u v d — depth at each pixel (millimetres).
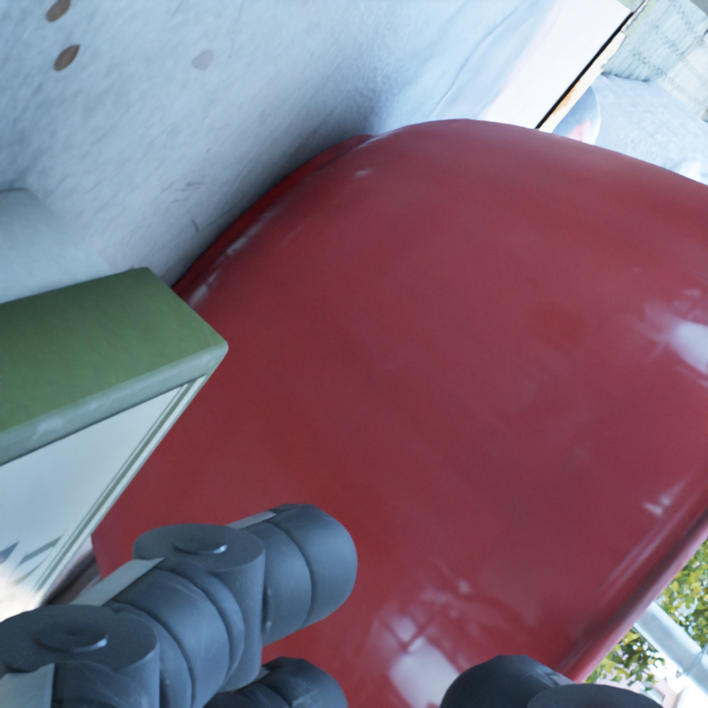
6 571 234
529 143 396
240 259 365
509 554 307
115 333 230
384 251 350
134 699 161
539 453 316
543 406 321
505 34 490
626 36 685
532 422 319
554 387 323
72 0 223
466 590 307
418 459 319
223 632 197
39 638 170
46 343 212
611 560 304
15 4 208
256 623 213
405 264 347
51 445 204
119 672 166
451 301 338
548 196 367
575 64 645
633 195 377
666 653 1811
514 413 321
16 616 177
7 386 196
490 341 331
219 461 339
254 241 369
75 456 219
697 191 397
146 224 330
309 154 401
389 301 341
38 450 200
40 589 266
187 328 250
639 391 323
